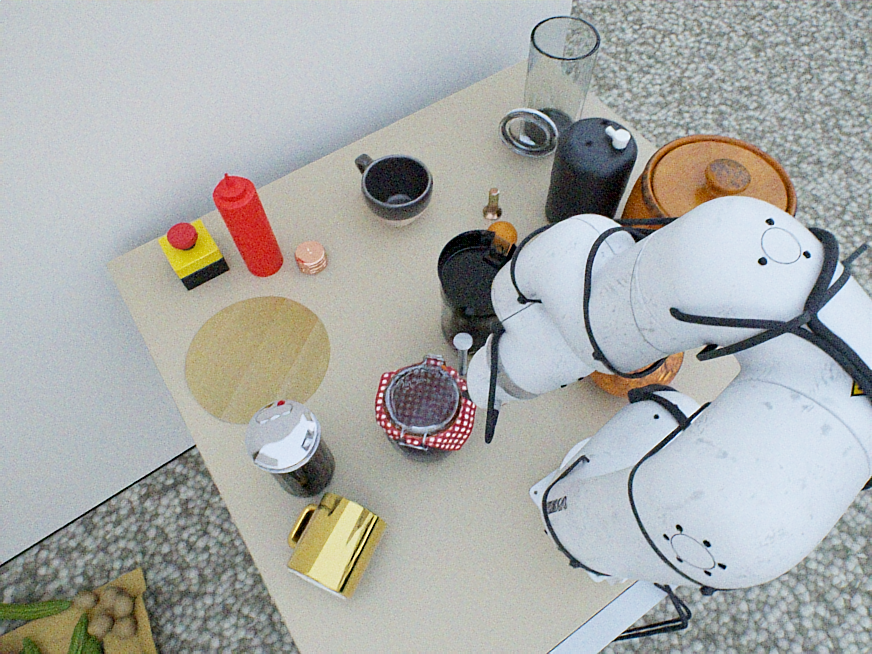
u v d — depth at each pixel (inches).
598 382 30.62
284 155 42.15
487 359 23.23
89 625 53.41
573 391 32.33
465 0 41.77
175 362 33.66
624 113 85.56
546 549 28.52
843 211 76.41
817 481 11.24
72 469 53.60
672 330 14.33
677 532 12.08
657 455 13.13
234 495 30.05
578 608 27.28
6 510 52.23
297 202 39.02
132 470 59.45
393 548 28.69
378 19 38.67
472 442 31.10
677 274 13.24
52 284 38.48
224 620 55.35
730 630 54.11
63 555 58.38
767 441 11.55
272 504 29.80
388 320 34.67
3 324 38.45
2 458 47.27
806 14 95.23
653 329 14.82
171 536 59.03
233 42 34.05
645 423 19.81
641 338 15.47
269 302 35.40
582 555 17.33
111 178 35.61
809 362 12.34
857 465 11.61
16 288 37.14
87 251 38.25
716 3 97.03
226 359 33.67
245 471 30.62
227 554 58.11
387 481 30.22
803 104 85.68
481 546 28.65
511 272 19.54
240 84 36.19
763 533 11.03
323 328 34.49
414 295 35.44
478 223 37.89
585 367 20.68
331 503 26.75
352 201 38.96
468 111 42.69
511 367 22.24
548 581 27.85
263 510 29.66
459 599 27.56
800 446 11.42
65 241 36.81
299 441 25.35
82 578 57.34
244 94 36.84
